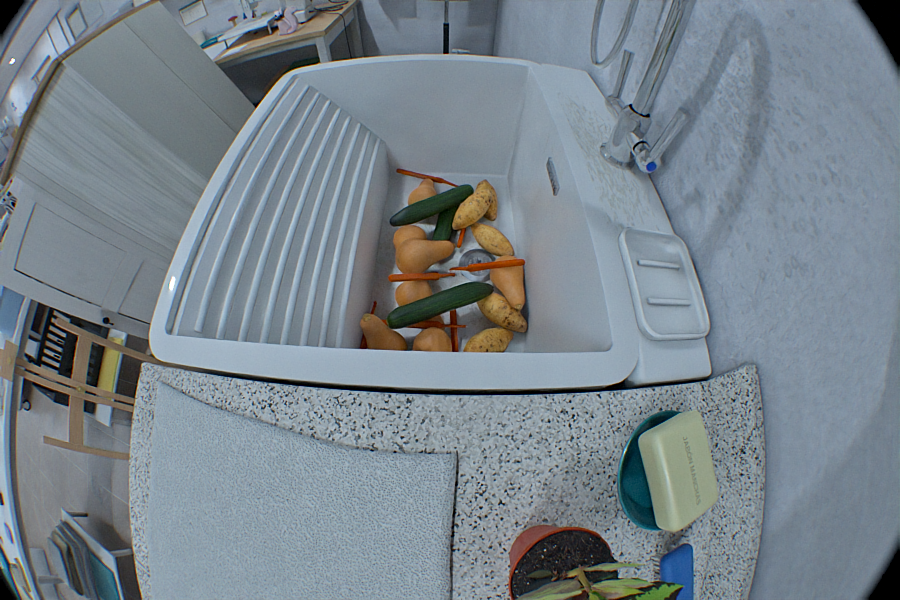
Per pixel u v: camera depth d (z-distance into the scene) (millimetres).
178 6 900
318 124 502
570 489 212
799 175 123
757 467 151
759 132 155
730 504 167
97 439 937
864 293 71
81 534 531
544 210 466
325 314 446
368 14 1356
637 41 301
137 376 1105
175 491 194
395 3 1298
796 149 118
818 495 80
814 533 66
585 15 425
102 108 305
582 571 129
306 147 472
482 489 215
